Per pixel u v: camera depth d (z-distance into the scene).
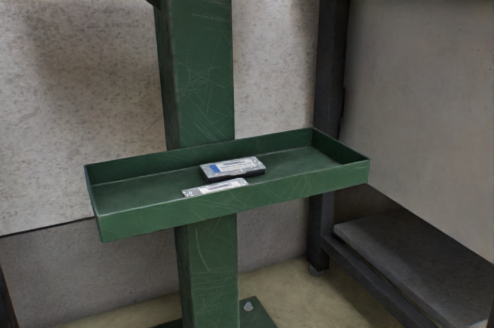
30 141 0.989
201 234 0.811
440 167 0.894
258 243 1.358
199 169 0.740
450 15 0.809
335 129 1.152
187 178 0.709
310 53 1.182
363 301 1.253
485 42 0.754
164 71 0.728
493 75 0.751
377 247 1.173
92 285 1.187
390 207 1.530
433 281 1.045
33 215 1.054
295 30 1.140
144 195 0.659
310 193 0.651
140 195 0.659
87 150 1.046
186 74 0.687
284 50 1.149
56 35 0.930
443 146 0.878
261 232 1.347
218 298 0.884
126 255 1.193
